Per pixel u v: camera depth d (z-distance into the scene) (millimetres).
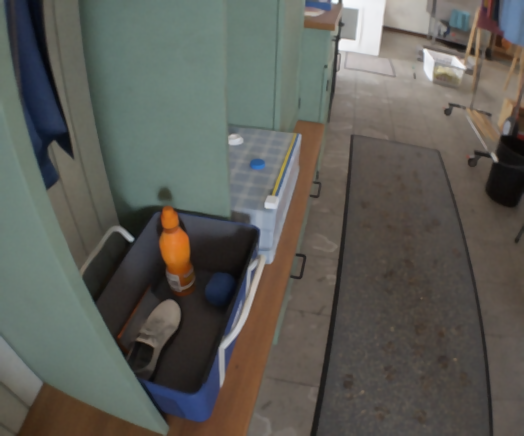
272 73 1034
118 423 581
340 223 1776
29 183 225
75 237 722
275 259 946
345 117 2748
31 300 344
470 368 1137
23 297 347
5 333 484
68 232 695
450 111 2934
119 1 543
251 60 1021
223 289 789
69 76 598
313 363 1198
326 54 1413
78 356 411
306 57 1419
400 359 1193
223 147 701
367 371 1161
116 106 690
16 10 288
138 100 672
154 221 807
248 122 1155
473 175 2197
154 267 825
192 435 582
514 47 6566
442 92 3506
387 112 2893
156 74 629
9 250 288
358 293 1435
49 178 488
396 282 1480
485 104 3401
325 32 1332
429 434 955
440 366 1157
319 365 1192
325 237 1696
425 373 1141
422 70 4134
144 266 778
